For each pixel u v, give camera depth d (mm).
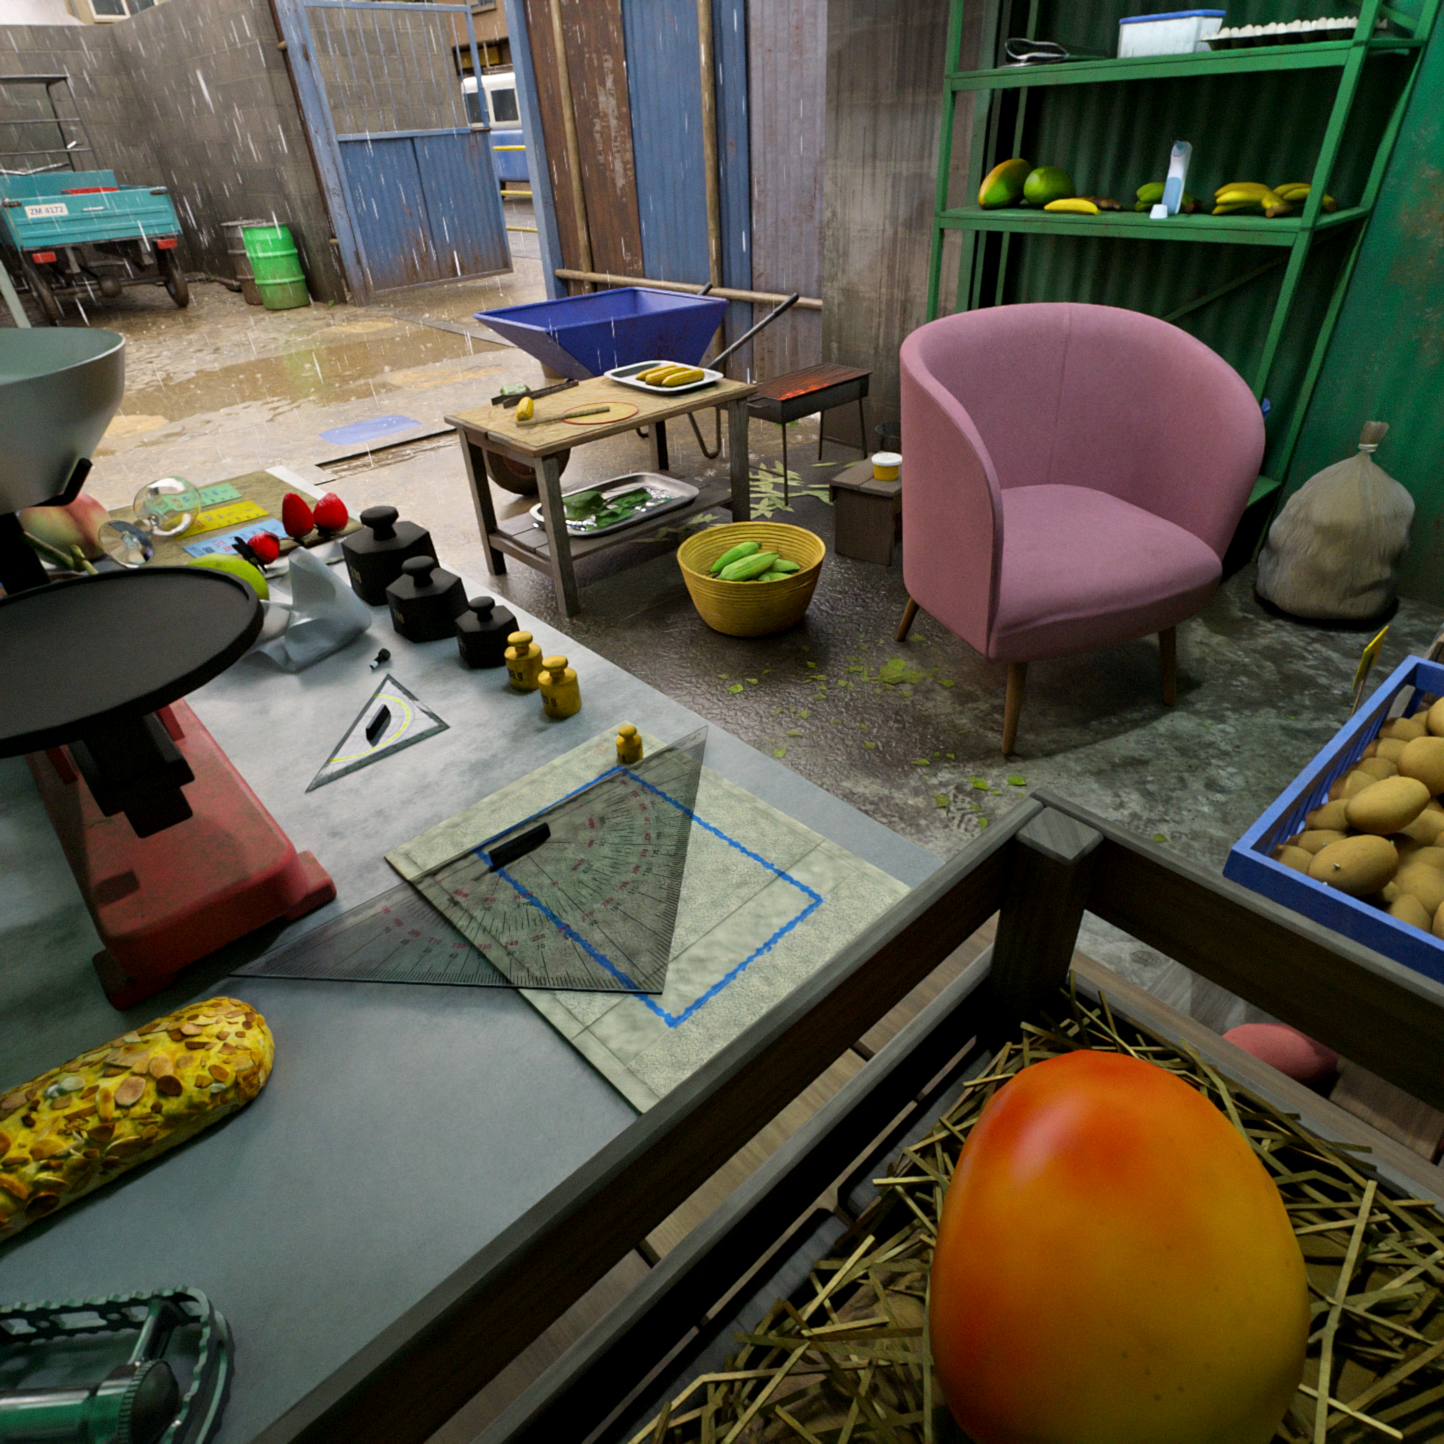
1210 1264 203
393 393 4891
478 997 463
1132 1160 217
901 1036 356
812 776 1878
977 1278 215
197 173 8616
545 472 2295
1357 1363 256
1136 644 2262
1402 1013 274
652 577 2730
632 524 2658
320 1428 190
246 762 648
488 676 733
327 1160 393
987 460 1584
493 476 3282
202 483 3751
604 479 3547
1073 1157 222
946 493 1720
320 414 4589
